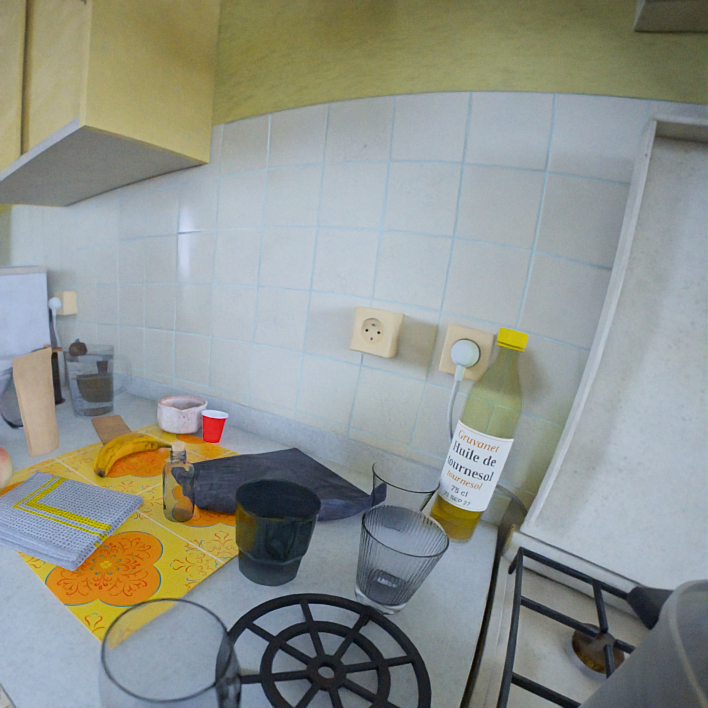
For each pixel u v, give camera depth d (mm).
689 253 202
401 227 448
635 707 110
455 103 319
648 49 161
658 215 208
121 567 389
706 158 156
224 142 543
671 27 135
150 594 359
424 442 559
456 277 433
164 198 675
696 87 152
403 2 275
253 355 703
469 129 327
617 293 251
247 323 683
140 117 437
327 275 551
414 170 398
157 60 397
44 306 1029
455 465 432
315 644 301
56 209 912
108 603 343
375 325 503
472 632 331
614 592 367
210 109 515
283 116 462
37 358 570
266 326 661
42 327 1054
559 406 407
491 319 426
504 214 356
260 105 472
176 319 789
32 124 484
